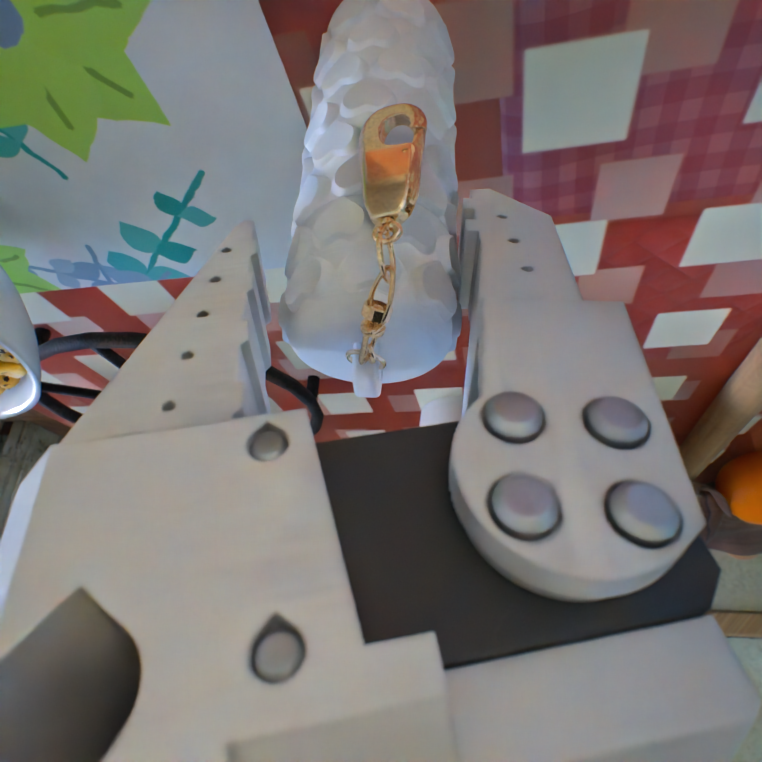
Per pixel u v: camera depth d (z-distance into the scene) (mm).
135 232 213
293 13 244
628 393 55
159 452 55
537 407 52
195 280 91
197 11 136
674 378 310
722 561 716
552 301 66
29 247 224
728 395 296
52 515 50
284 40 171
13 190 195
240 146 173
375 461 59
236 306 85
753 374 267
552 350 60
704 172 300
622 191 222
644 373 57
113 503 51
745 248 208
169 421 66
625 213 233
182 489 52
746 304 418
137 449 55
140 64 150
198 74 152
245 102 159
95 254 227
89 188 193
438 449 60
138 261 230
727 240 205
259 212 200
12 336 174
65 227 212
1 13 139
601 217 235
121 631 53
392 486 57
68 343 263
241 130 168
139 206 200
